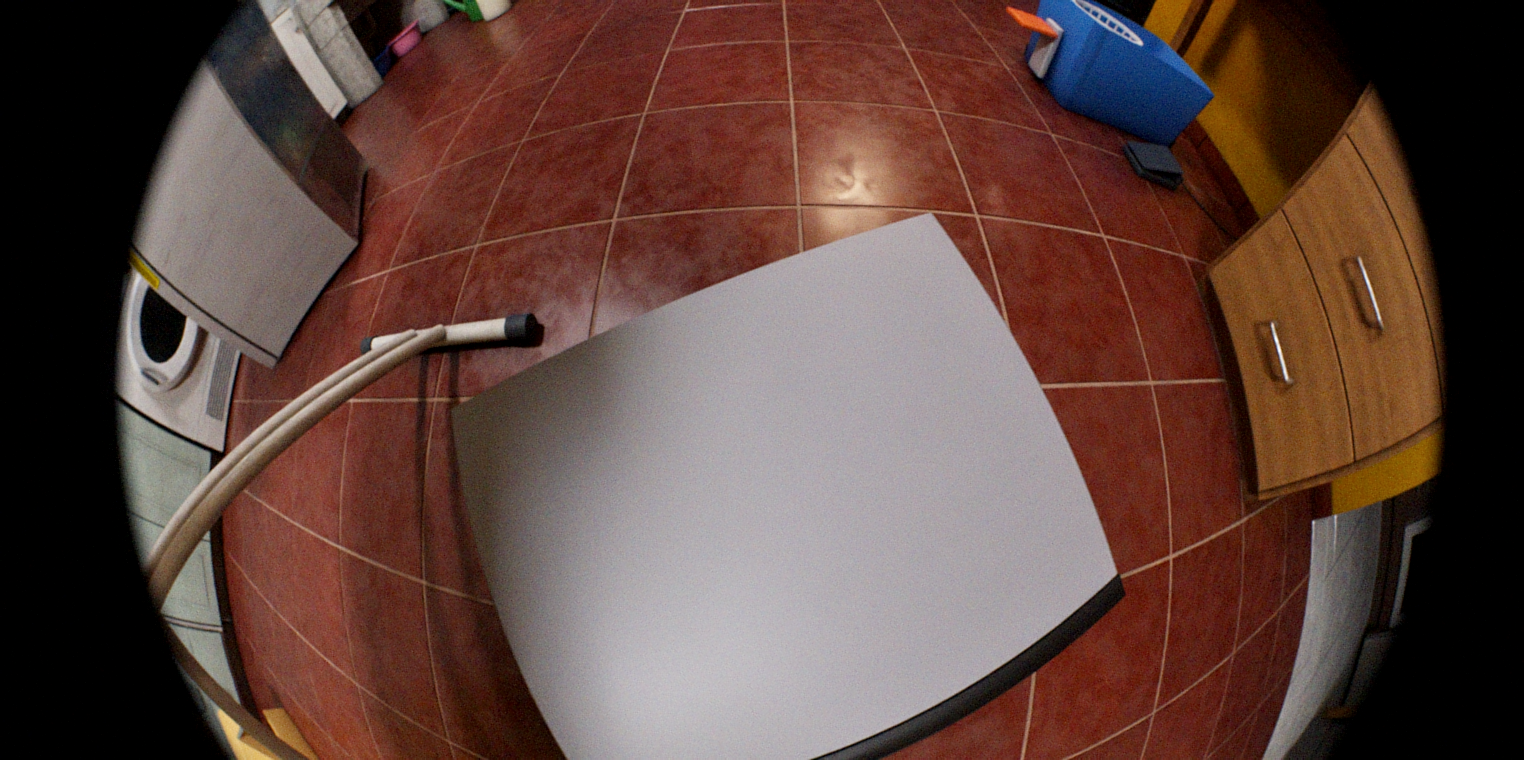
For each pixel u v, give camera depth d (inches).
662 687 8.68
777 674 8.84
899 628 9.15
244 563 12.37
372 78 33.09
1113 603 8.84
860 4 30.33
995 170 22.16
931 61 26.42
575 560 9.69
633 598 9.43
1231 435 16.58
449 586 14.93
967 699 8.34
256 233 10.87
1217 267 16.55
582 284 19.71
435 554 15.39
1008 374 11.14
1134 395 17.60
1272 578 12.77
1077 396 17.64
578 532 9.93
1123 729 11.77
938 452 10.51
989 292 19.36
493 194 22.33
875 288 11.98
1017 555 9.59
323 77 22.82
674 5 30.89
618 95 25.01
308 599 13.17
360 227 23.09
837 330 11.57
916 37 27.93
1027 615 9.04
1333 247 5.66
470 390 18.04
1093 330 18.76
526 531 9.89
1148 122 22.97
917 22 29.22
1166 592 14.15
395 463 16.77
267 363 17.49
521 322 17.70
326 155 17.26
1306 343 9.24
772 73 25.23
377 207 23.63
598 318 19.08
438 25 44.52
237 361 19.04
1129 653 13.34
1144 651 13.23
